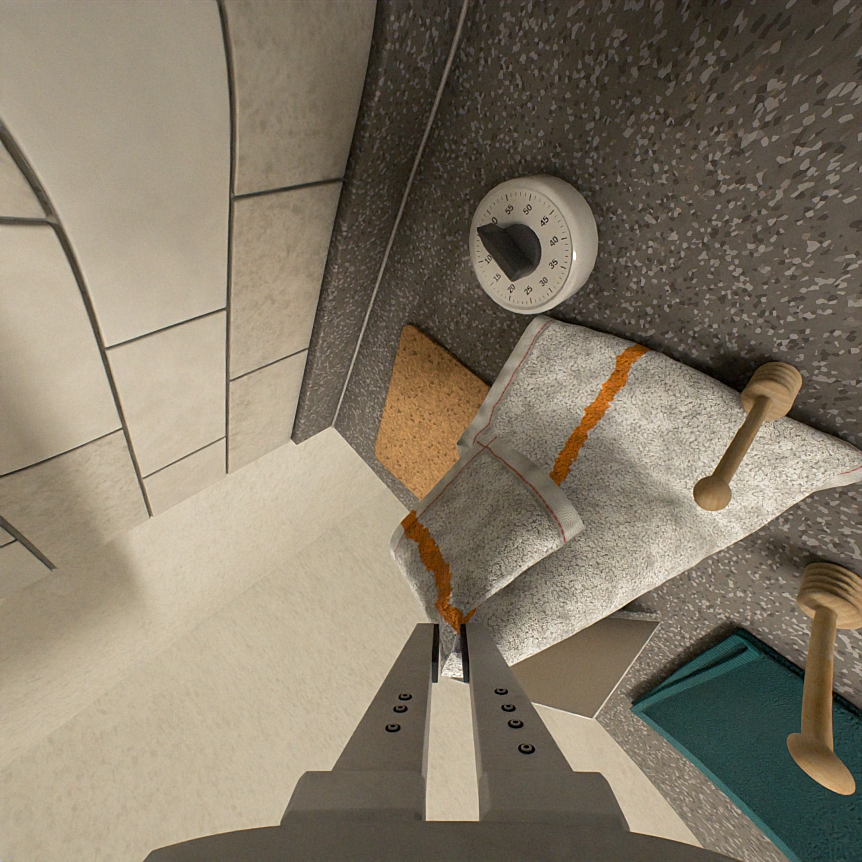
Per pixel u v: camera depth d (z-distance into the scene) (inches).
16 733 25.08
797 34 7.30
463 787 33.78
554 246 9.69
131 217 8.31
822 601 9.39
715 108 7.89
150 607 24.27
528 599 7.93
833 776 7.32
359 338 17.07
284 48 8.09
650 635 13.19
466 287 12.98
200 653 32.71
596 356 10.46
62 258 8.07
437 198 12.28
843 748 11.58
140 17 6.86
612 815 3.21
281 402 17.32
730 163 8.03
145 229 8.64
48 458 11.21
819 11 7.19
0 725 22.96
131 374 11.08
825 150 7.43
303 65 8.49
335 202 11.66
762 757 13.22
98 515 14.36
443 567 8.01
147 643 28.42
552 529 7.23
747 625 11.97
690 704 14.01
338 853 2.76
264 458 20.72
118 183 7.79
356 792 3.39
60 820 27.68
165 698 30.73
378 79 9.50
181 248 9.50
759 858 15.95
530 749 4.00
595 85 8.78
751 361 9.17
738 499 9.50
